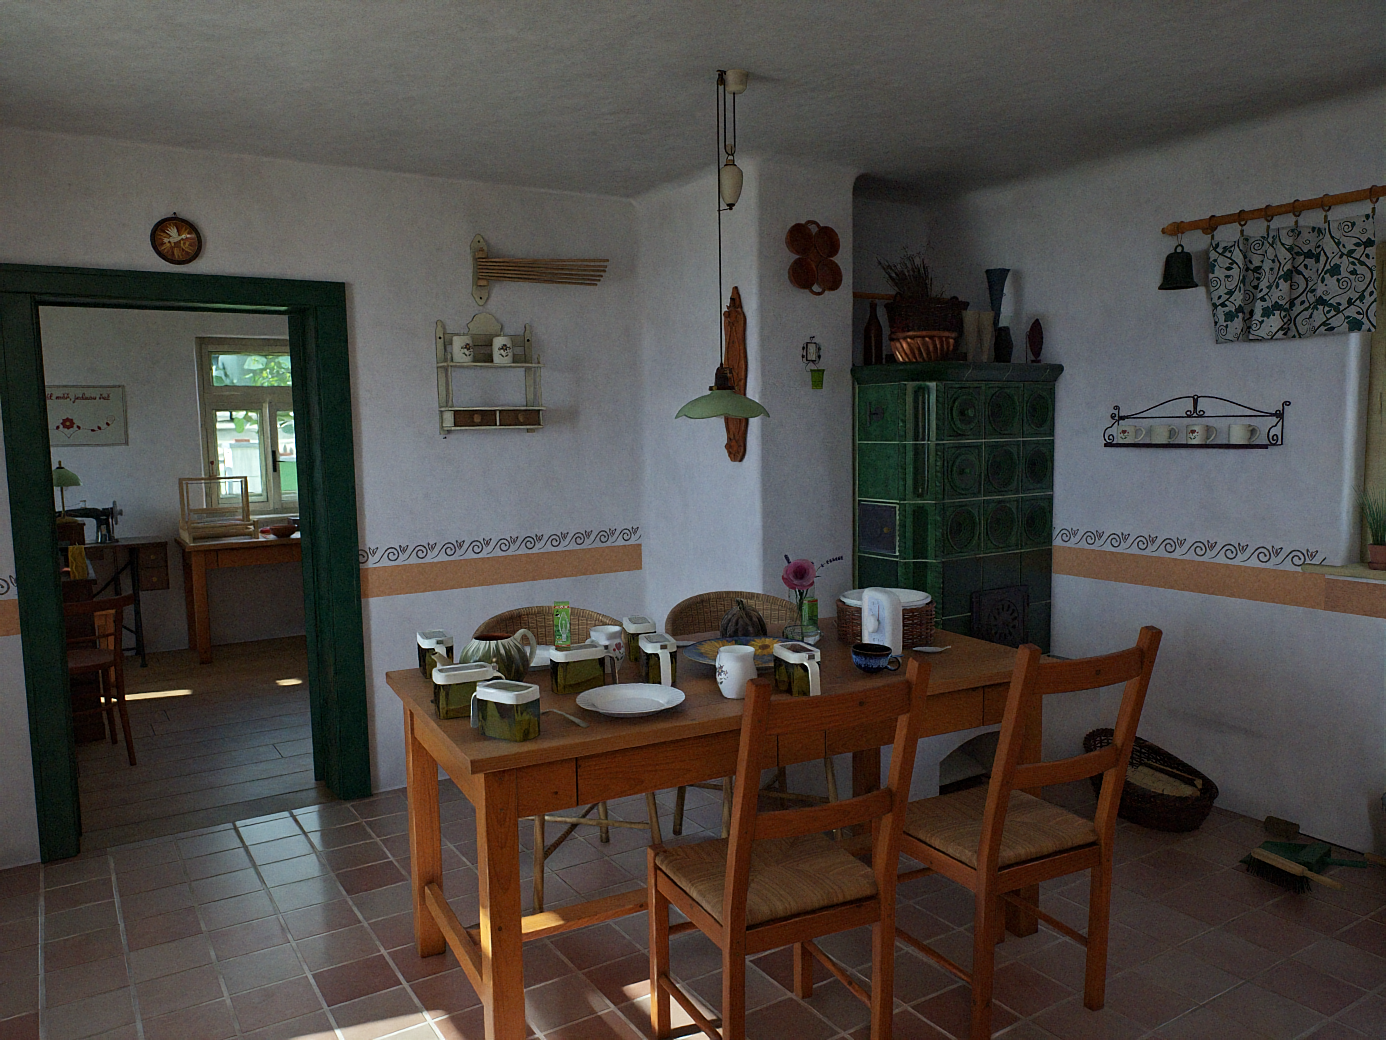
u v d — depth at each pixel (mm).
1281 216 3392
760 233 3772
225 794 4033
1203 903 2990
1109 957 2702
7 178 3237
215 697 5508
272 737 4772
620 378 4454
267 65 2722
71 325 6285
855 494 4135
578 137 3456
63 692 3411
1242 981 2577
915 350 3845
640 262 4453
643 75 2853
